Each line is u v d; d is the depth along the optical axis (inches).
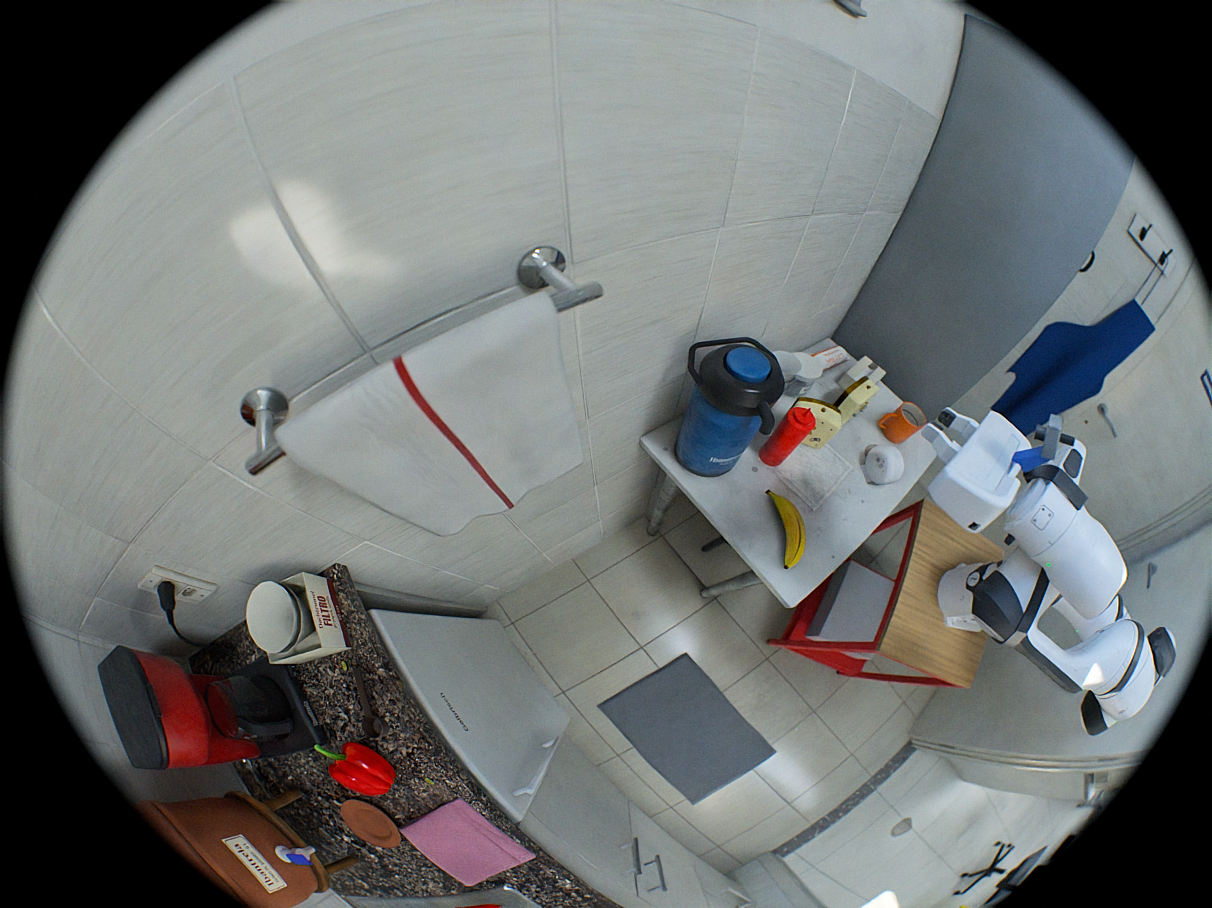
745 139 10.23
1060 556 6.97
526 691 35.58
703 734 41.06
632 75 6.28
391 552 22.09
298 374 9.23
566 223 10.87
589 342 17.19
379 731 13.84
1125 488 19.67
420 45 3.00
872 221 20.47
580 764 31.68
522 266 11.25
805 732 40.32
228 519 10.71
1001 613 9.48
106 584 5.14
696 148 9.99
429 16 2.16
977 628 23.08
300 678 14.79
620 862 16.40
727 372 19.16
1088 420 24.75
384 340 10.61
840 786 34.36
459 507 16.84
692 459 26.67
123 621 6.51
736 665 46.33
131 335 3.52
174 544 8.71
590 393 20.97
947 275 21.60
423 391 9.73
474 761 16.54
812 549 25.59
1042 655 7.49
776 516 26.90
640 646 47.98
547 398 13.61
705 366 19.97
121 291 2.44
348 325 9.29
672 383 25.77
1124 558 18.95
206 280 4.73
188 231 3.27
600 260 13.17
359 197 6.21
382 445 10.67
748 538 26.08
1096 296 15.03
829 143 11.69
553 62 5.11
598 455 28.74
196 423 7.19
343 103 3.52
